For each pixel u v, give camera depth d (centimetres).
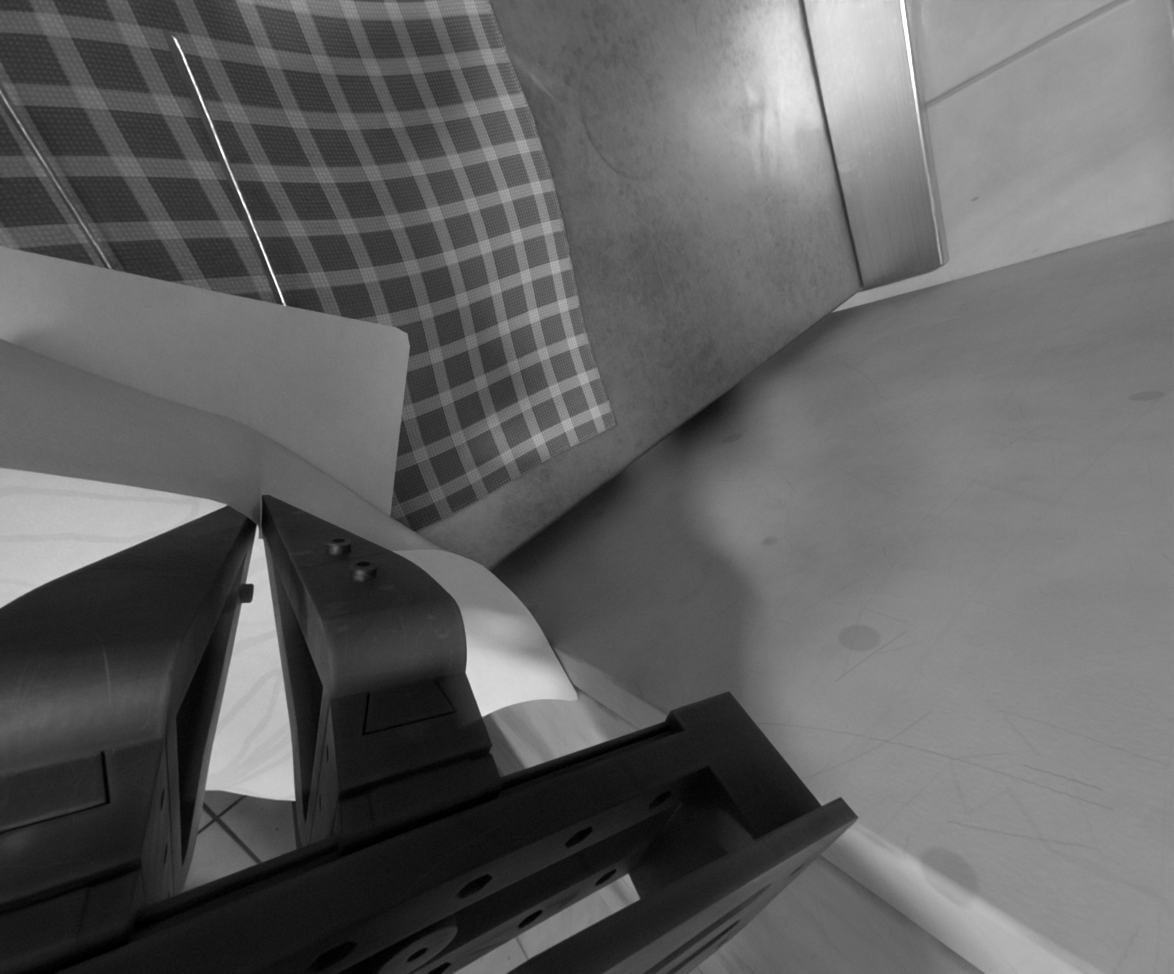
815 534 18.4
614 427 28.4
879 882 10.1
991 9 32.0
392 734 6.3
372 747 6.0
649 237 29.5
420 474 22.2
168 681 5.5
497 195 23.9
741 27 33.5
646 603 19.2
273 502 11.6
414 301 21.8
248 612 16.4
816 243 39.4
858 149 38.8
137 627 5.9
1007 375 22.6
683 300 31.3
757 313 35.5
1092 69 30.5
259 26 18.5
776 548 18.6
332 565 8.4
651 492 28.4
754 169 34.8
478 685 21.5
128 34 16.6
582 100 26.6
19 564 13.0
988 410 20.7
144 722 5.4
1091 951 7.3
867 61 35.9
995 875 8.4
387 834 5.5
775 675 13.6
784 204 36.9
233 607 9.9
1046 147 33.2
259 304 14.9
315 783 7.4
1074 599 12.0
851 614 14.3
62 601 6.2
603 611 20.0
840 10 35.7
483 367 23.7
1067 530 13.8
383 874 5.1
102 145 16.2
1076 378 20.1
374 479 17.1
